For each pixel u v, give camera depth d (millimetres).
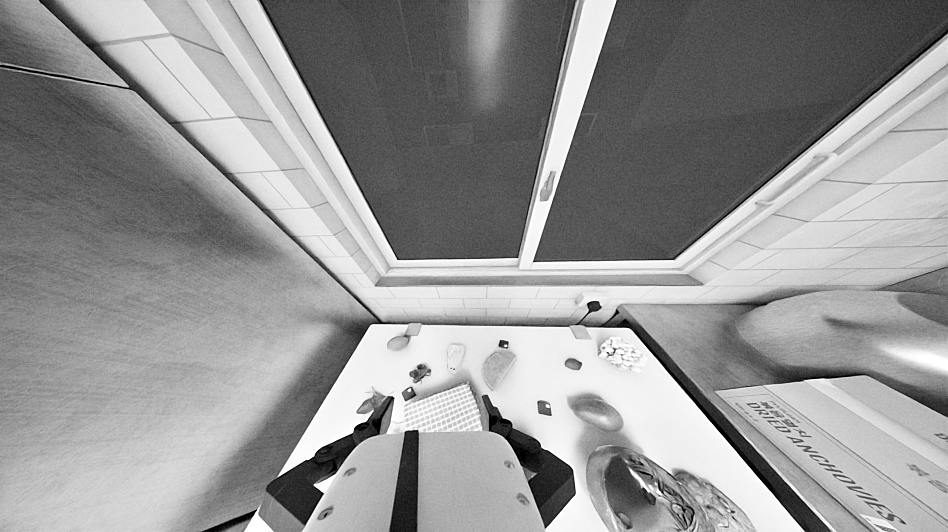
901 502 266
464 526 66
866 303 431
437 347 608
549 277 690
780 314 521
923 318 373
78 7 232
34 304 208
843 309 442
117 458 253
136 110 272
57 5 231
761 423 389
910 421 322
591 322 877
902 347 369
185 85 284
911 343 366
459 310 840
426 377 528
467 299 759
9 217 197
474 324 958
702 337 586
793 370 485
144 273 276
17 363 200
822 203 400
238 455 379
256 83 322
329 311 614
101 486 242
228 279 368
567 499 98
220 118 315
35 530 206
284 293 473
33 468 206
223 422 358
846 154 364
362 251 641
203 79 278
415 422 397
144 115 278
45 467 212
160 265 290
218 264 354
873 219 406
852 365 409
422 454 99
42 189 212
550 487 96
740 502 320
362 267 639
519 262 688
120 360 257
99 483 241
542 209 501
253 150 352
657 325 633
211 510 340
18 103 202
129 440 262
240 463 382
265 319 430
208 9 264
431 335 650
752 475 344
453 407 418
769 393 373
